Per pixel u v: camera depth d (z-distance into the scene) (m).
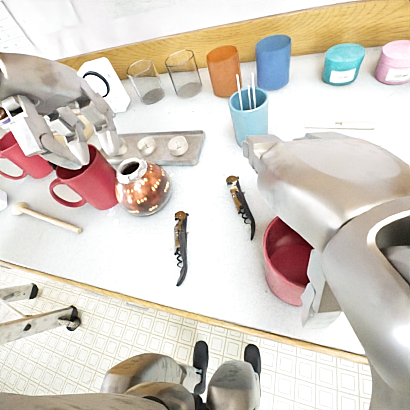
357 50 0.419
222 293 0.299
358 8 0.440
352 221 0.091
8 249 0.448
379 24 0.452
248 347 0.993
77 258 0.391
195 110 0.530
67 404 0.191
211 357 1.025
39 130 0.234
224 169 0.412
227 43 0.557
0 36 0.701
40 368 1.192
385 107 0.392
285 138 0.413
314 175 0.117
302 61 0.526
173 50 0.604
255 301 0.284
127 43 0.636
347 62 0.409
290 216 0.127
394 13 0.429
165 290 0.321
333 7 0.449
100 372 1.109
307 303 0.161
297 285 0.194
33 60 0.214
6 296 1.242
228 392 0.396
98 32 0.628
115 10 0.565
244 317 0.278
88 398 0.235
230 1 0.498
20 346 1.288
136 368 0.485
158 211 0.400
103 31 0.622
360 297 0.079
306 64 0.516
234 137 0.449
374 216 0.085
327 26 0.479
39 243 0.434
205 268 0.324
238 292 0.295
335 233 0.103
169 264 0.341
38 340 1.280
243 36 0.535
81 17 0.603
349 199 0.102
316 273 0.145
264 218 0.341
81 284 0.363
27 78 0.211
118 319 1.228
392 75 0.403
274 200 0.138
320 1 0.460
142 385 0.400
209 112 0.512
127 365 0.496
